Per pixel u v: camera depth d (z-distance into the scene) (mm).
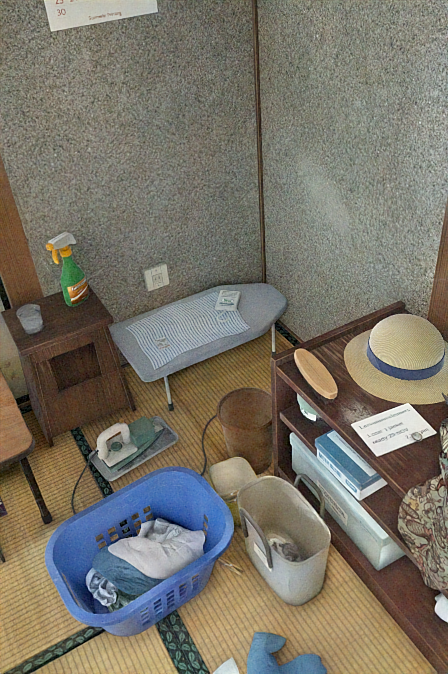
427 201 1475
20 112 1633
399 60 1396
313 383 1396
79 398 1920
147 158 1883
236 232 2203
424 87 1360
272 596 1517
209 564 1446
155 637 1458
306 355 1469
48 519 1722
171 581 1340
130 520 1574
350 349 1533
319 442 1439
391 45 1401
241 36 1833
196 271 2203
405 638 1417
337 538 1556
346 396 1410
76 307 1859
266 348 2272
